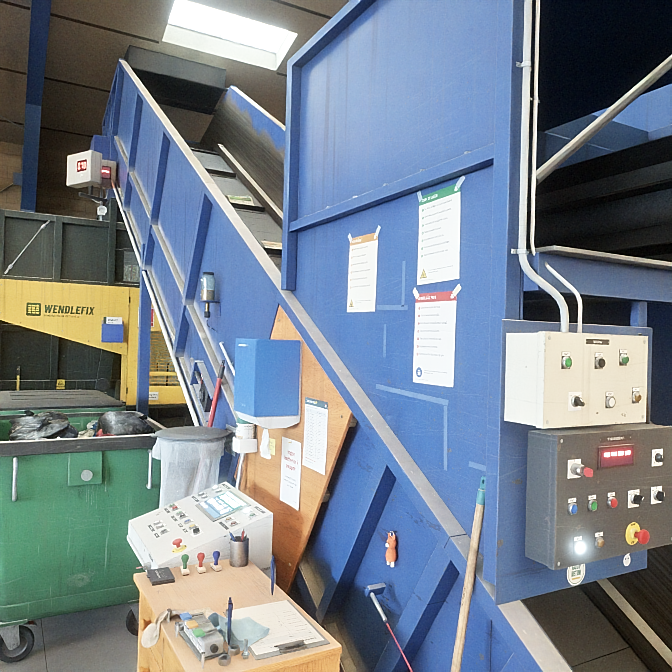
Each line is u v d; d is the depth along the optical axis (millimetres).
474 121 1795
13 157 9901
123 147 7575
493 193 1643
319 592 2596
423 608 1865
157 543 2493
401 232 2120
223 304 3901
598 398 1524
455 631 1840
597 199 2528
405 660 1895
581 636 2734
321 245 2660
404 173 2107
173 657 1784
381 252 2231
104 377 7465
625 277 1753
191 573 2252
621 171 2588
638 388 1599
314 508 2539
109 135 8368
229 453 3669
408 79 2101
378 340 2232
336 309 2523
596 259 1682
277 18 7930
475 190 1789
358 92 2404
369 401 2272
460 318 1832
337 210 2445
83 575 3491
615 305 2985
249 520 2504
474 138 1793
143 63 7839
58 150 10216
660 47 2666
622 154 2548
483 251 1751
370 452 2293
